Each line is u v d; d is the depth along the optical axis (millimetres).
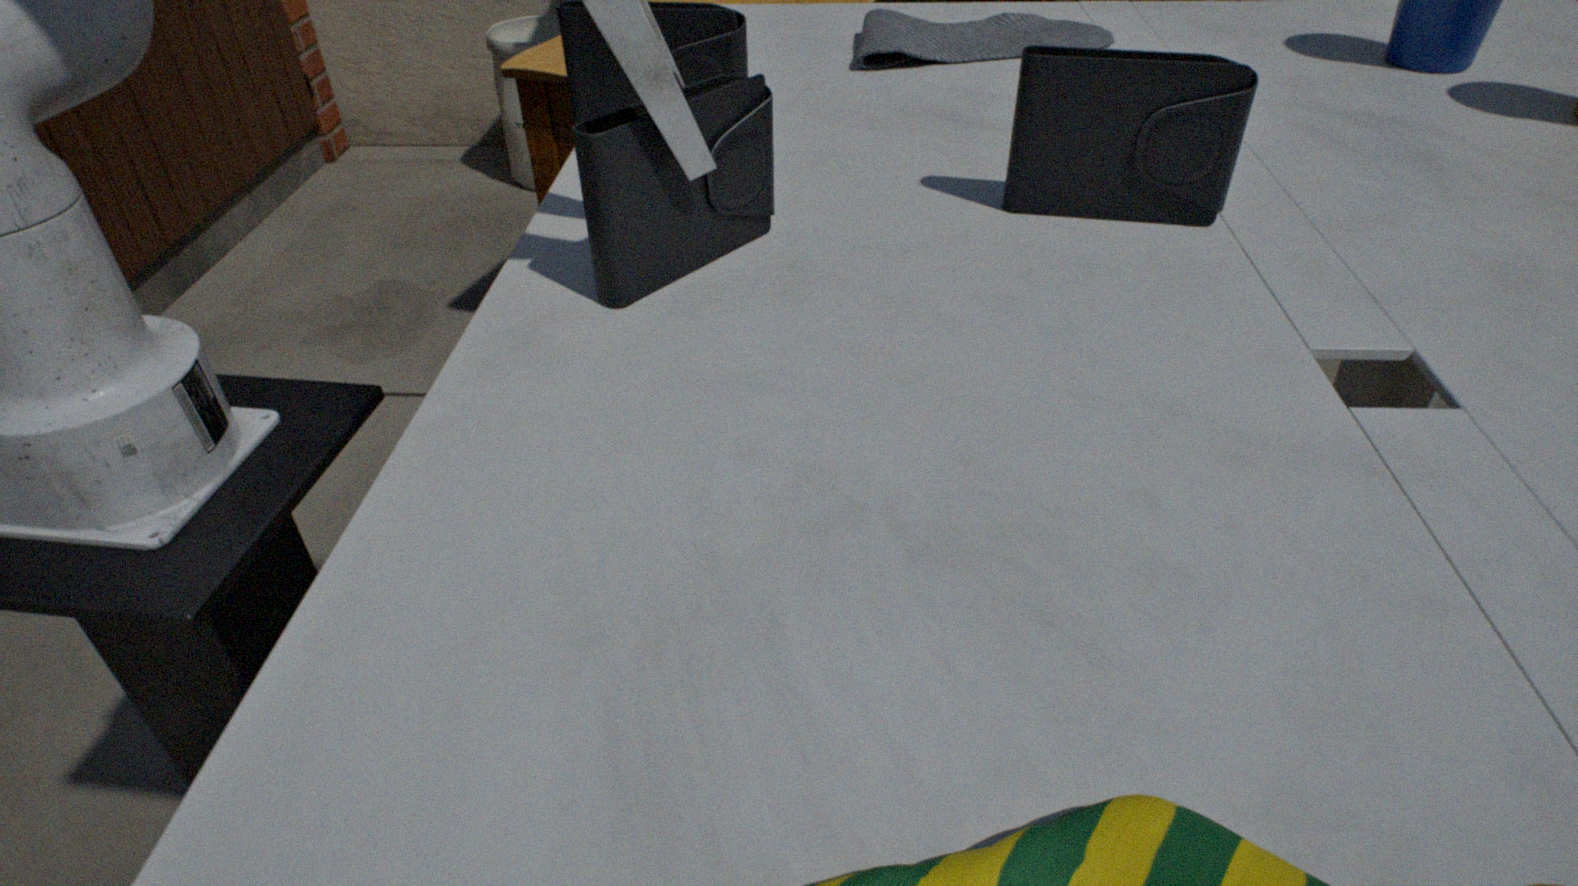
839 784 266
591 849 253
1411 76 708
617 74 601
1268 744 273
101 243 534
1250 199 551
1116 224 530
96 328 532
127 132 1781
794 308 467
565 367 431
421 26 2392
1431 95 676
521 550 340
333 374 1727
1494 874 243
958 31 779
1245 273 484
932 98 692
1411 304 458
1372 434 382
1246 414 394
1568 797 259
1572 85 686
